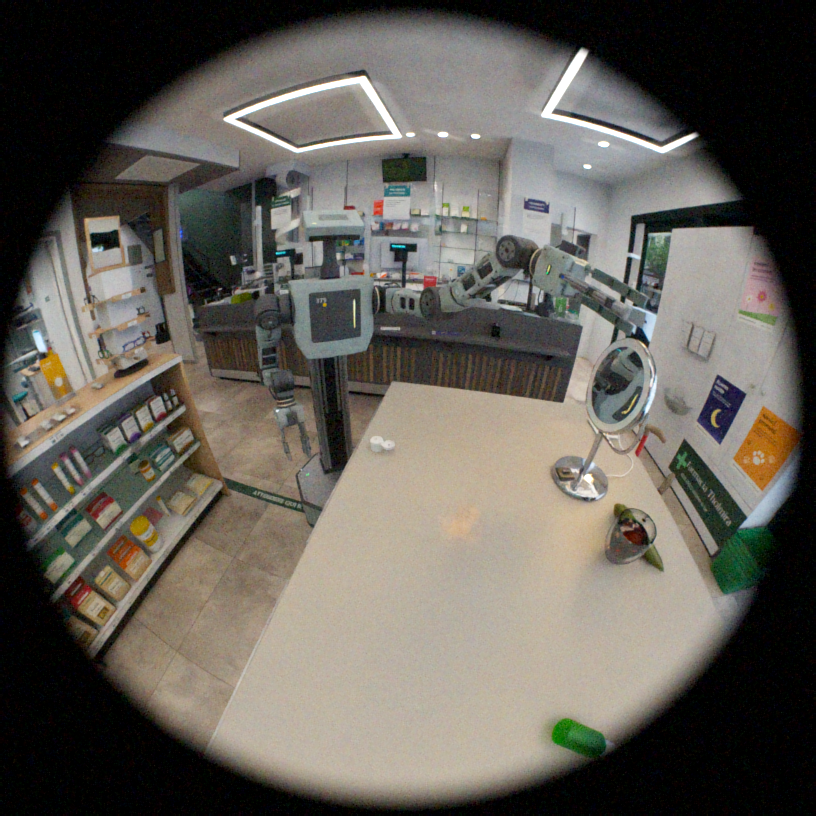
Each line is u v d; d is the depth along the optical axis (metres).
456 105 1.682
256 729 0.163
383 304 1.013
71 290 1.485
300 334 0.919
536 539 0.433
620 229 2.775
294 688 0.219
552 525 0.456
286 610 0.315
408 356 2.416
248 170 3.123
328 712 0.199
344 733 0.178
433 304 0.733
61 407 0.634
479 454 0.640
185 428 1.270
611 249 3.127
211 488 1.428
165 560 1.036
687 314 1.488
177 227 2.512
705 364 1.317
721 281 1.065
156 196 2.222
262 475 1.765
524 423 0.756
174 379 1.162
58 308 1.467
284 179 3.365
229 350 2.745
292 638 0.280
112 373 0.924
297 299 0.857
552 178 2.344
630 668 0.204
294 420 0.865
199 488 1.361
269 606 1.010
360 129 2.293
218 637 0.815
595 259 3.412
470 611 0.329
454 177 3.299
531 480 0.563
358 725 0.188
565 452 0.643
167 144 1.402
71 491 0.589
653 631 0.238
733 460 0.992
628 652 0.225
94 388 0.784
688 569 0.307
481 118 1.875
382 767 0.145
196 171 2.094
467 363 2.342
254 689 0.206
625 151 1.653
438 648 0.282
